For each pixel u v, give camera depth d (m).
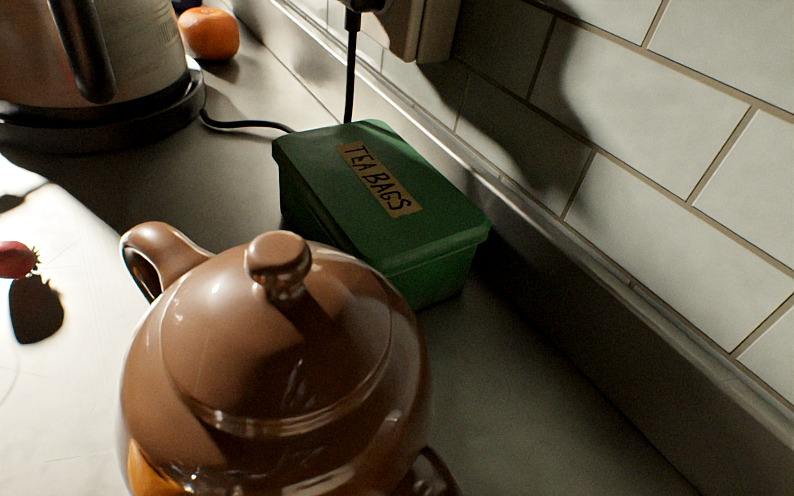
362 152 0.293
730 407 0.194
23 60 0.318
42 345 0.235
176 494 0.127
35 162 0.342
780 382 0.188
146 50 0.355
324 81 0.443
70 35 0.266
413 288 0.258
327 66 0.429
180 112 0.390
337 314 0.142
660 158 0.205
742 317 0.194
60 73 0.327
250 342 0.131
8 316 0.245
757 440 0.188
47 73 0.325
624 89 0.210
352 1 0.271
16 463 0.194
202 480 0.124
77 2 0.258
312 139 0.298
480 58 0.281
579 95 0.230
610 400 0.249
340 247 0.239
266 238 0.134
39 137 0.341
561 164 0.251
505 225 0.281
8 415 0.208
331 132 0.307
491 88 0.280
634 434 0.238
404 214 0.252
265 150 0.390
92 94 0.295
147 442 0.130
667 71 0.193
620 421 0.242
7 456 0.195
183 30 0.475
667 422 0.222
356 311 0.147
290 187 0.294
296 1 0.480
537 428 0.234
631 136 0.213
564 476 0.217
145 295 0.217
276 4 0.493
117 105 0.356
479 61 0.282
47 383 0.221
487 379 0.251
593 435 0.234
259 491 0.124
